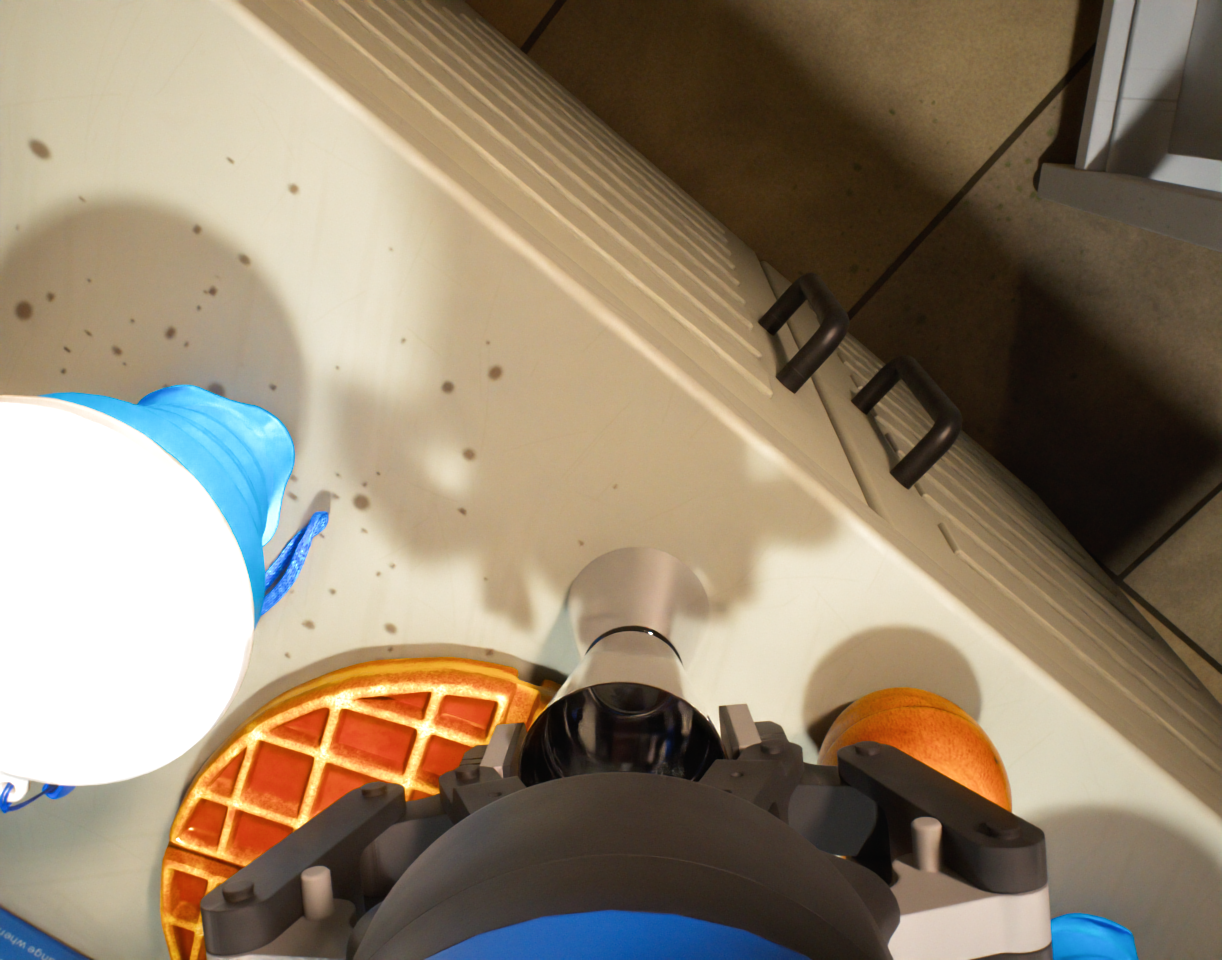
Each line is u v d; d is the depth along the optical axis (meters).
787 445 0.333
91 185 0.305
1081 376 1.142
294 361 0.317
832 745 0.308
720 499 0.321
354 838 0.212
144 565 0.236
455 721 0.333
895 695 0.312
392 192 0.301
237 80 0.294
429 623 0.339
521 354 0.312
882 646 0.332
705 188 1.108
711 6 1.057
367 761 0.337
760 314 0.687
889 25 1.052
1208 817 0.343
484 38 0.835
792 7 1.053
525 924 0.110
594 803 0.140
